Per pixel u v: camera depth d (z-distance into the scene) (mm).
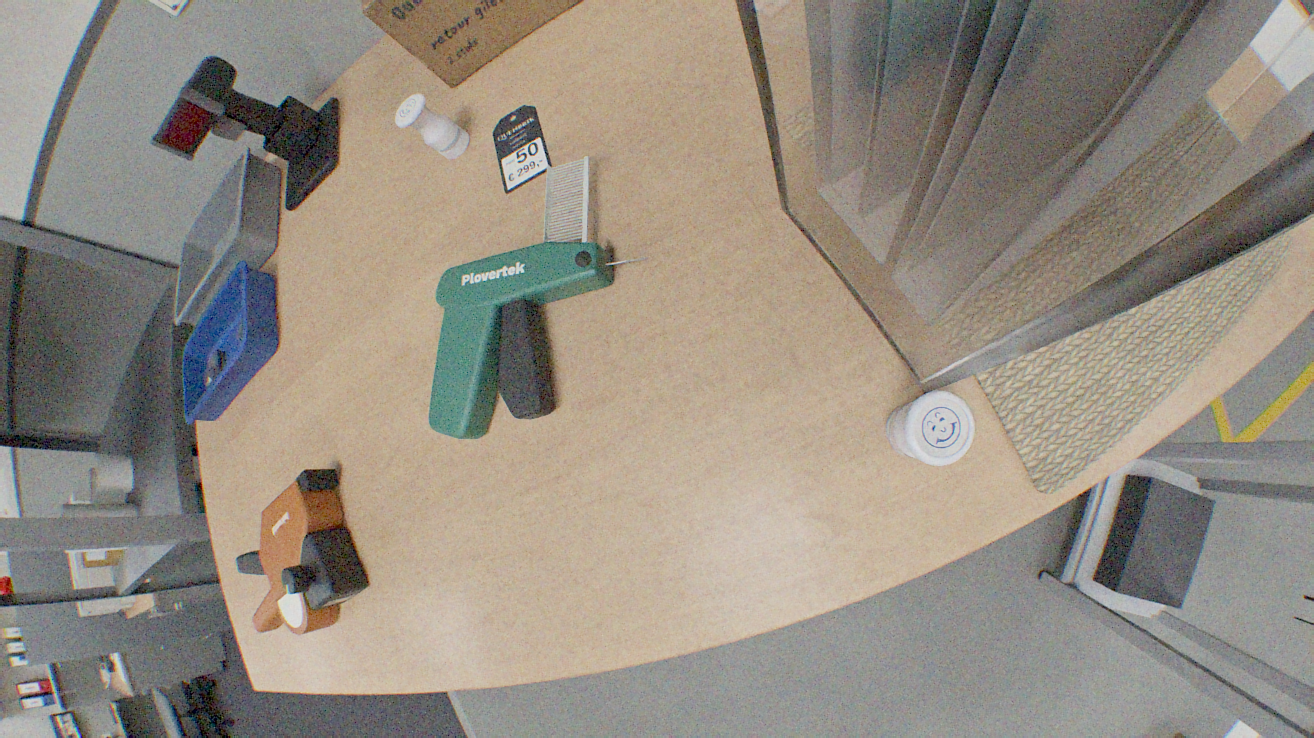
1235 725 486
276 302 403
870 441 222
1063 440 186
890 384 222
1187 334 162
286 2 309
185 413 394
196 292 385
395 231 345
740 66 267
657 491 253
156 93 290
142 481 520
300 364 372
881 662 955
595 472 265
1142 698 676
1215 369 155
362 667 314
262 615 319
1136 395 173
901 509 213
